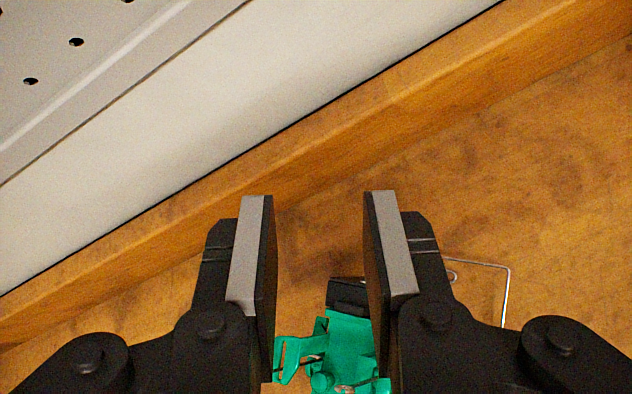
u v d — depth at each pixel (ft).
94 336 0.310
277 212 1.288
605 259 0.947
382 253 0.365
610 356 0.286
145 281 1.508
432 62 0.899
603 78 0.979
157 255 1.321
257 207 0.415
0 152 0.734
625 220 0.938
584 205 0.973
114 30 0.605
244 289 0.342
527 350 0.291
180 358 0.295
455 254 1.080
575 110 0.997
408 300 0.324
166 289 1.465
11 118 0.696
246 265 0.360
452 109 1.032
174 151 1.022
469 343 0.296
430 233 0.403
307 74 0.911
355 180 1.211
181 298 1.434
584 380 0.274
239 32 0.759
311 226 1.256
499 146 1.059
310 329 1.228
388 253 0.365
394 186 1.162
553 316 0.310
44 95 0.673
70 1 0.549
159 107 0.872
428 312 0.309
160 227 1.176
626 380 0.273
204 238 1.307
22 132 0.709
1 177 0.793
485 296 1.043
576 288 0.965
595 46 0.961
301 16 0.767
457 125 1.106
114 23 0.595
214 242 0.403
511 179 1.041
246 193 1.117
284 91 0.940
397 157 1.166
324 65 0.901
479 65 0.897
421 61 0.909
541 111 1.027
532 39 0.868
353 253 1.194
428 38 0.919
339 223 1.220
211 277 0.372
